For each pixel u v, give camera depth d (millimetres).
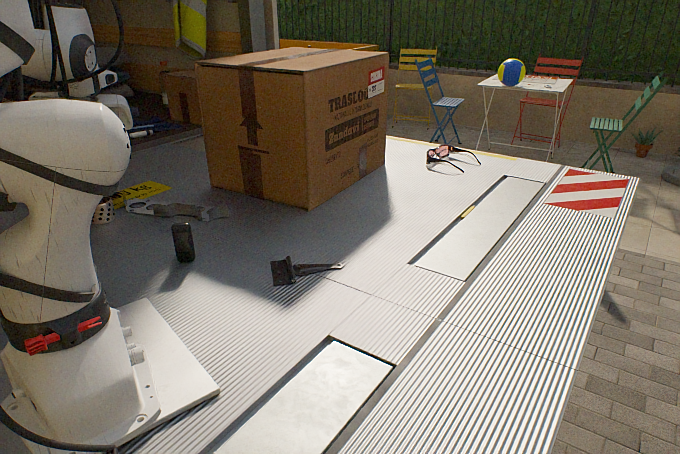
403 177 1460
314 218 1193
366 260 1004
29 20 523
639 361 1968
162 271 965
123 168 563
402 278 940
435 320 818
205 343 765
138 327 784
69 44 904
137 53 2658
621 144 4705
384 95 1458
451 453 581
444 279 937
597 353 2012
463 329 797
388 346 758
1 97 574
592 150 4632
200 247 1056
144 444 593
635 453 1573
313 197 1229
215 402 654
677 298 2375
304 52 1423
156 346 742
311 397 664
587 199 1300
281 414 637
